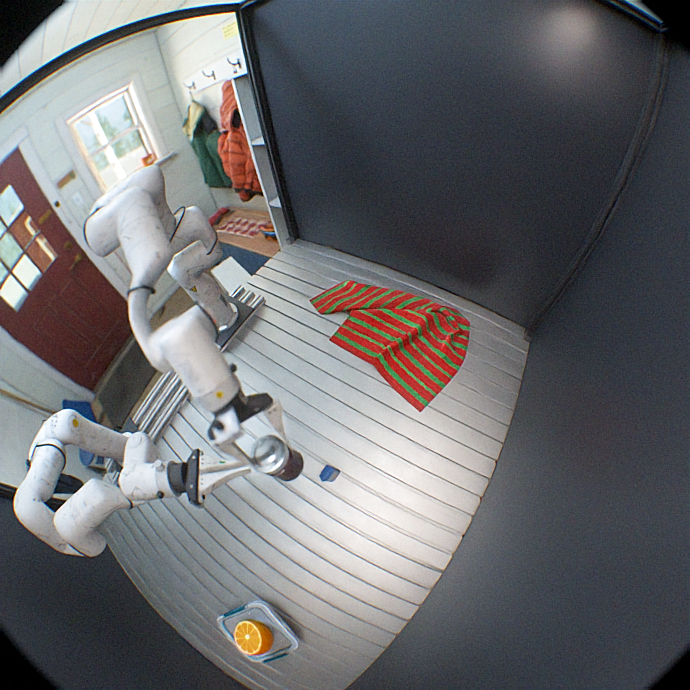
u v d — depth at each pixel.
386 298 0.844
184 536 0.519
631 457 0.161
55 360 1.121
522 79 0.244
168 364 0.344
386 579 0.467
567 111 0.241
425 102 0.410
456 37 0.229
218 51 0.665
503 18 0.135
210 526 0.542
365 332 0.813
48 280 0.899
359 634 0.383
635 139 0.161
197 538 0.520
